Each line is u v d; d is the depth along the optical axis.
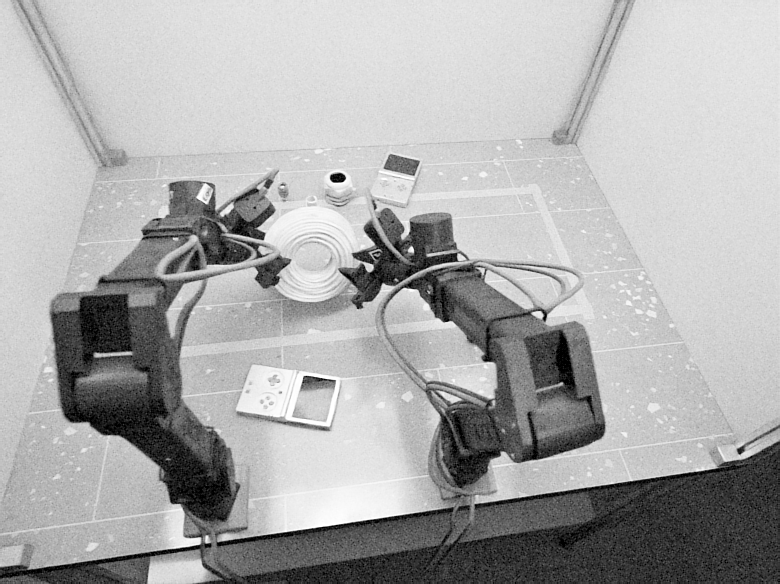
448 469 0.794
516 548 1.533
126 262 0.527
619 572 1.511
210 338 0.934
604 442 0.864
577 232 1.150
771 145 0.764
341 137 1.248
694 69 0.904
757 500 1.661
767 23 0.754
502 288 1.043
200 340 0.931
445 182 1.221
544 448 0.460
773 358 0.793
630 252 1.124
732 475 1.704
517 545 1.538
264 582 1.441
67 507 0.754
